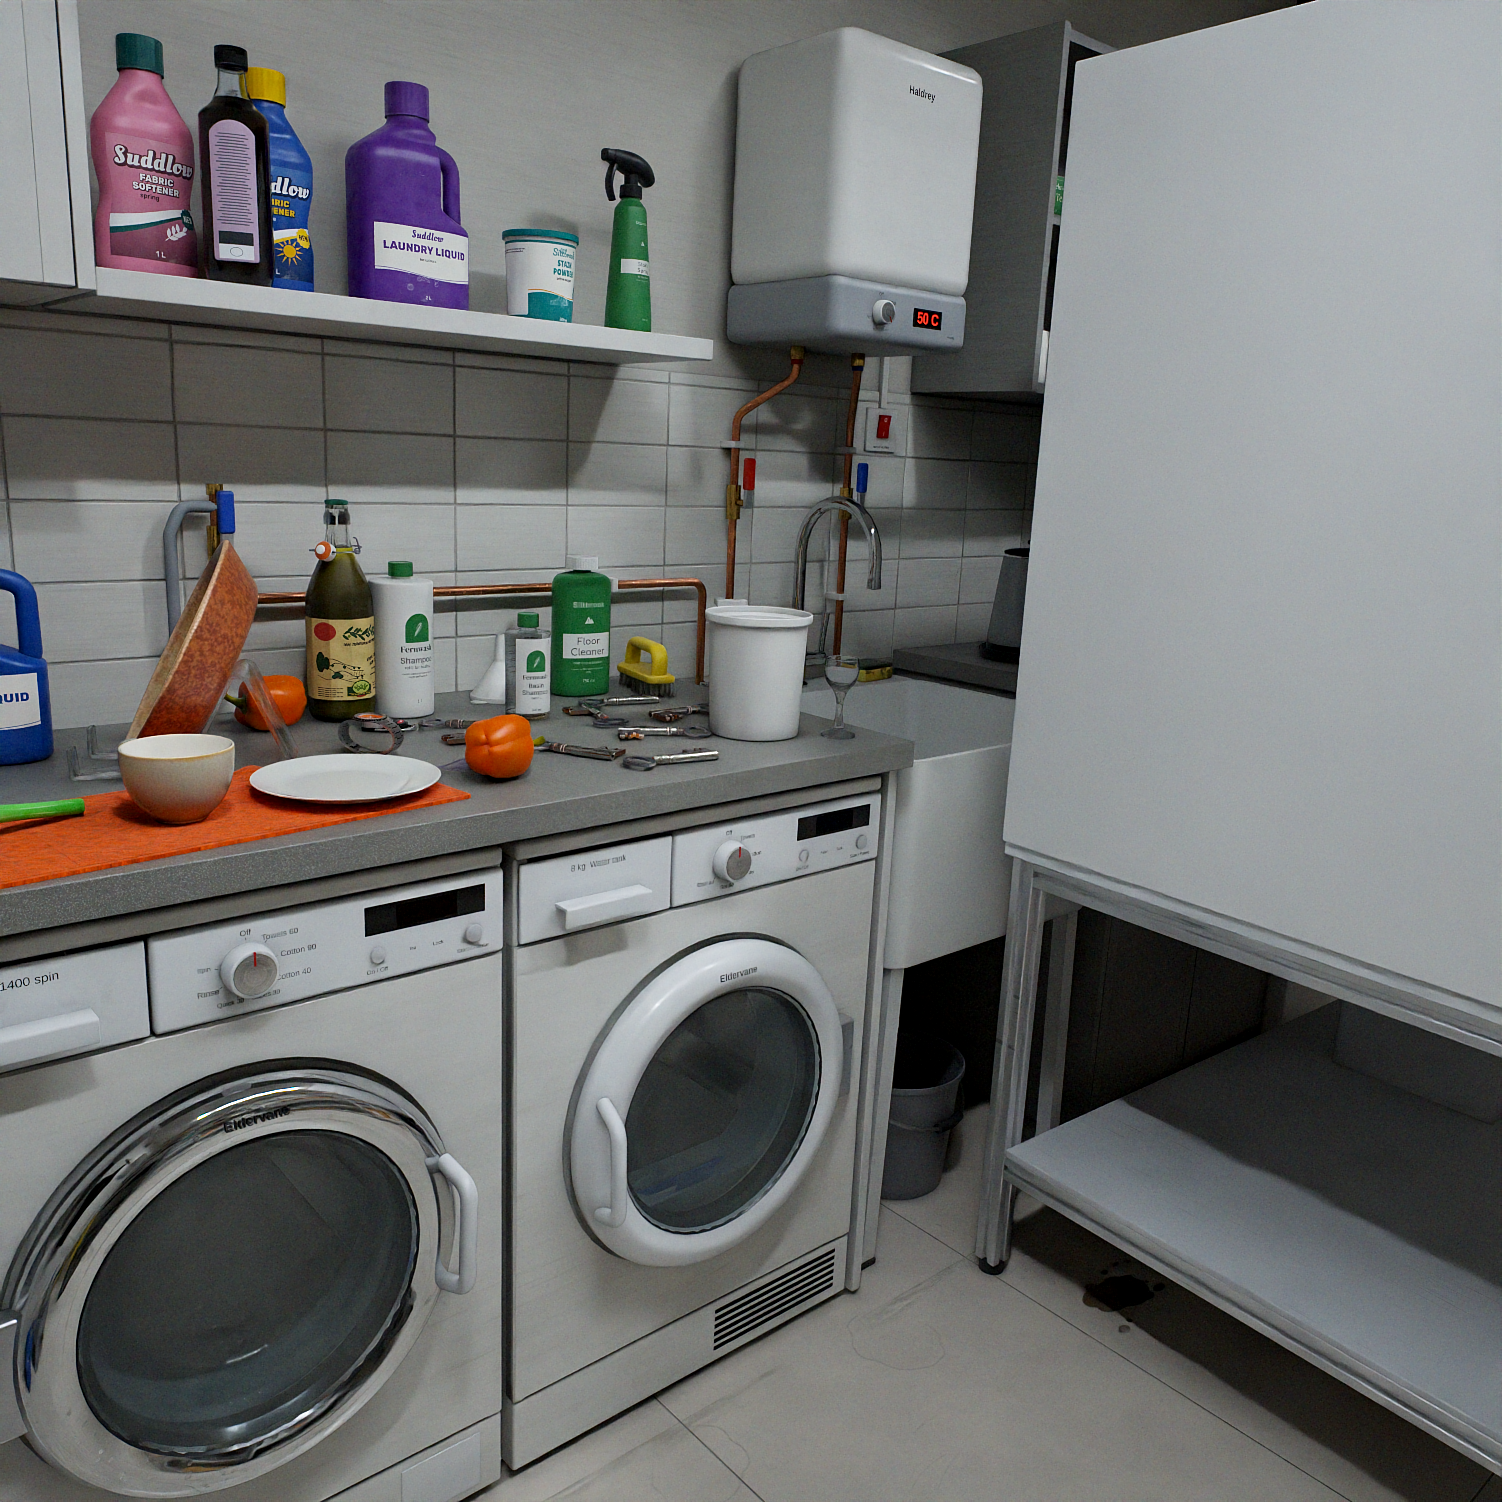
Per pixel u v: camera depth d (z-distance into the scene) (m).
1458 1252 1.786
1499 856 1.366
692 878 1.593
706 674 2.343
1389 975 1.480
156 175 1.458
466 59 1.823
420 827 1.302
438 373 1.885
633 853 1.522
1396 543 1.416
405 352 1.846
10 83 1.229
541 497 2.041
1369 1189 1.935
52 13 1.240
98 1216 1.145
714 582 2.312
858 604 2.569
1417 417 1.384
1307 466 1.486
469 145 1.852
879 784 1.793
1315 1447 1.726
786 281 2.072
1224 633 1.592
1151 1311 1.991
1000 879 2.059
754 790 1.602
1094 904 1.815
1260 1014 2.860
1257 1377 1.855
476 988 1.418
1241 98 1.501
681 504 2.227
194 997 1.205
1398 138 1.369
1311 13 1.427
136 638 1.684
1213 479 1.582
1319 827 1.522
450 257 1.708
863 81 1.936
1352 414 1.439
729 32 2.103
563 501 2.070
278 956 1.252
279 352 1.730
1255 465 1.536
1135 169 1.621
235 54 1.439
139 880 1.128
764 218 2.082
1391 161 1.377
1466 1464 1.708
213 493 1.678
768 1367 1.831
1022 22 2.549
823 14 2.222
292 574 1.803
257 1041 1.260
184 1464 1.253
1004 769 1.987
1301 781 1.533
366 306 1.558
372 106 1.750
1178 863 1.680
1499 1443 1.449
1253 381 1.527
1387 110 1.375
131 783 1.212
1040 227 2.275
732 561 2.282
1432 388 1.369
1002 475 2.784
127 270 1.381
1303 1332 1.628
